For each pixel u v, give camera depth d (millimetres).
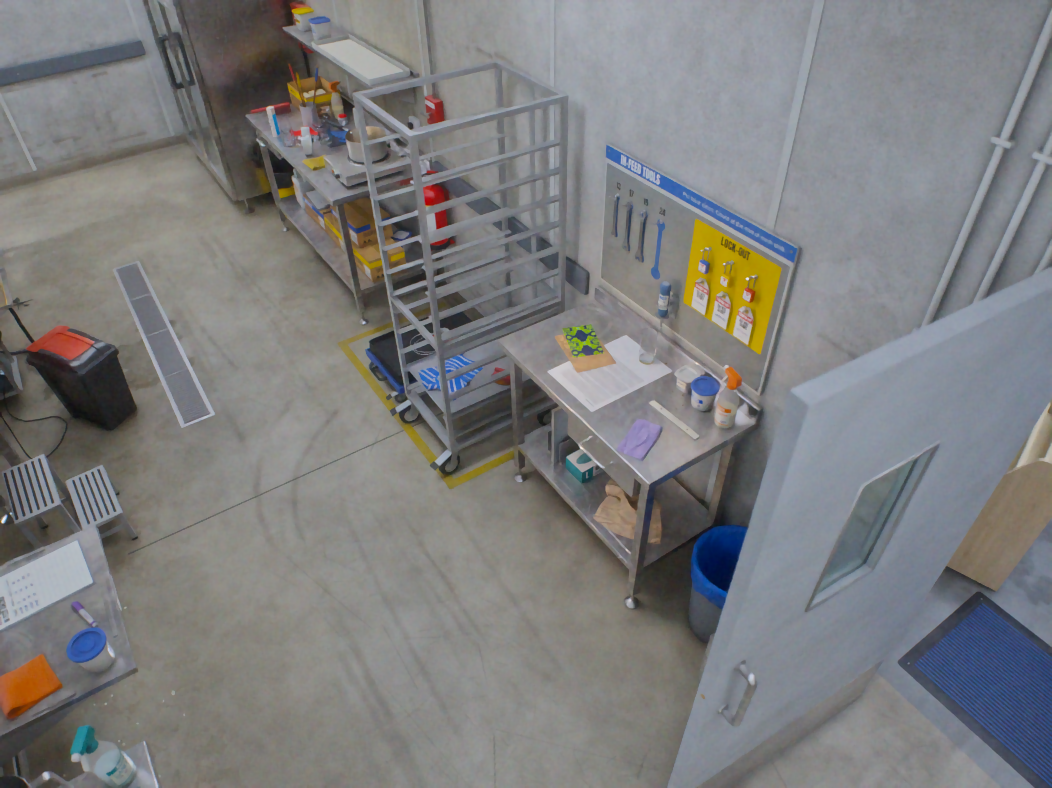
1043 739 2698
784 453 1202
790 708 2325
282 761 2706
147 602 3219
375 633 3096
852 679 2566
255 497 3661
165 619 3155
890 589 2060
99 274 5233
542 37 2929
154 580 3304
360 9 4294
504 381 3704
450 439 3573
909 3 1685
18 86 5899
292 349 4541
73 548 2380
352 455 3865
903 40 1733
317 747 2744
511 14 3043
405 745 2747
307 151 4464
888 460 1427
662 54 2419
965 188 1752
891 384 1218
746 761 2471
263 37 5162
